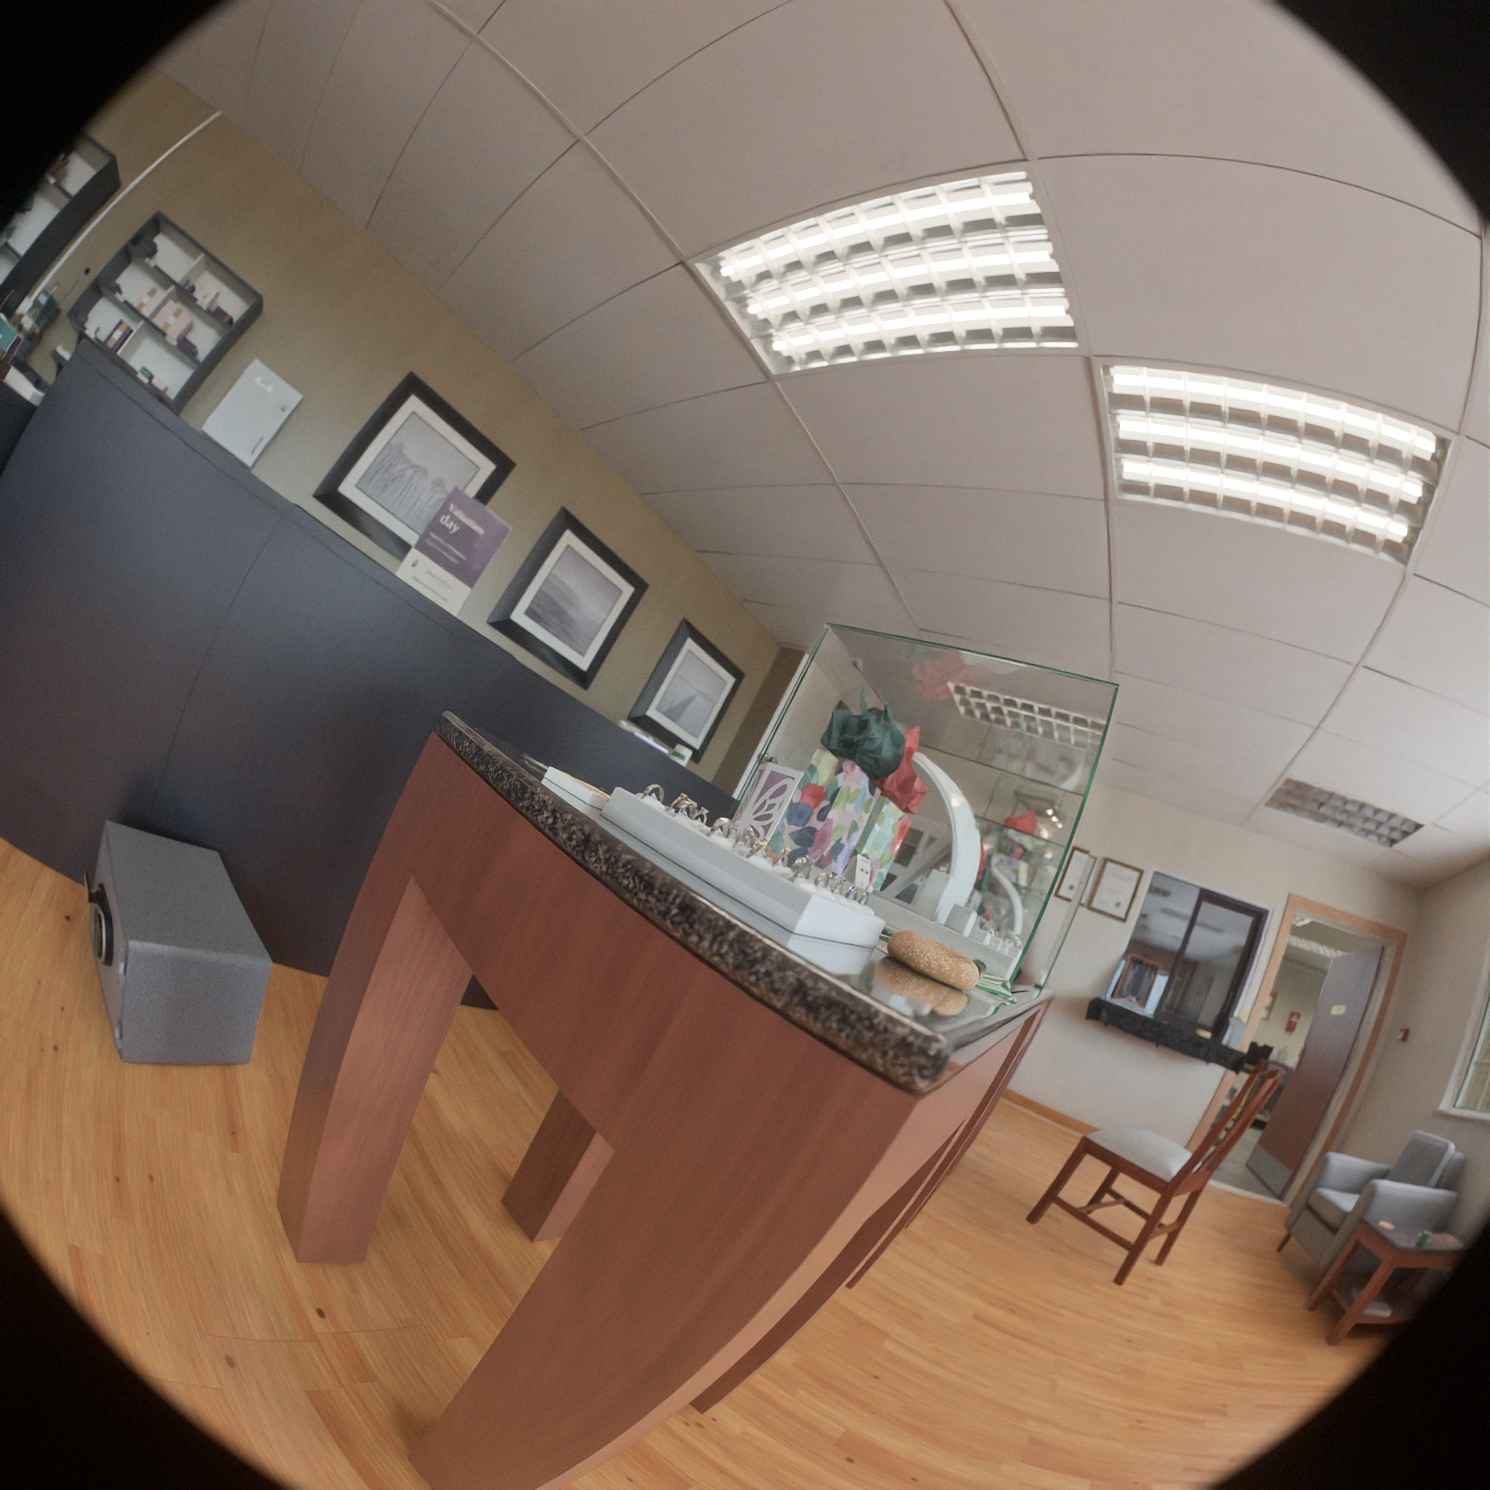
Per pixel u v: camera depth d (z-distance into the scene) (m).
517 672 1.452
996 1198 1.587
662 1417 0.175
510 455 2.641
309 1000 1.013
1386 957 1.853
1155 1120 2.458
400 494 2.247
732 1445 0.334
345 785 1.146
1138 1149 1.293
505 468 2.625
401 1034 0.481
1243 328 0.741
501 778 0.440
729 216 1.233
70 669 0.536
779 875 0.353
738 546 3.402
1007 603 2.515
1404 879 1.878
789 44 0.602
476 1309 0.475
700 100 0.831
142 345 0.952
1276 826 2.650
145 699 0.710
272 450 1.706
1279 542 1.197
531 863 0.378
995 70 0.503
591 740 1.693
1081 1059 2.991
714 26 0.578
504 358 2.400
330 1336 0.252
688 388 2.162
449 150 1.079
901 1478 0.252
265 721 0.960
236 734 0.907
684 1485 0.224
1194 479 1.306
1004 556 2.212
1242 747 2.261
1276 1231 1.118
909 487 2.138
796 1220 0.184
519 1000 0.327
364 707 1.150
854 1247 0.496
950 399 1.594
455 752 0.523
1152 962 2.989
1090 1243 1.243
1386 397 0.531
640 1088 0.255
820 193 1.052
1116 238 0.769
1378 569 0.925
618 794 0.437
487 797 0.446
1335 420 0.765
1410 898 1.821
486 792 0.451
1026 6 0.297
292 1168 0.418
